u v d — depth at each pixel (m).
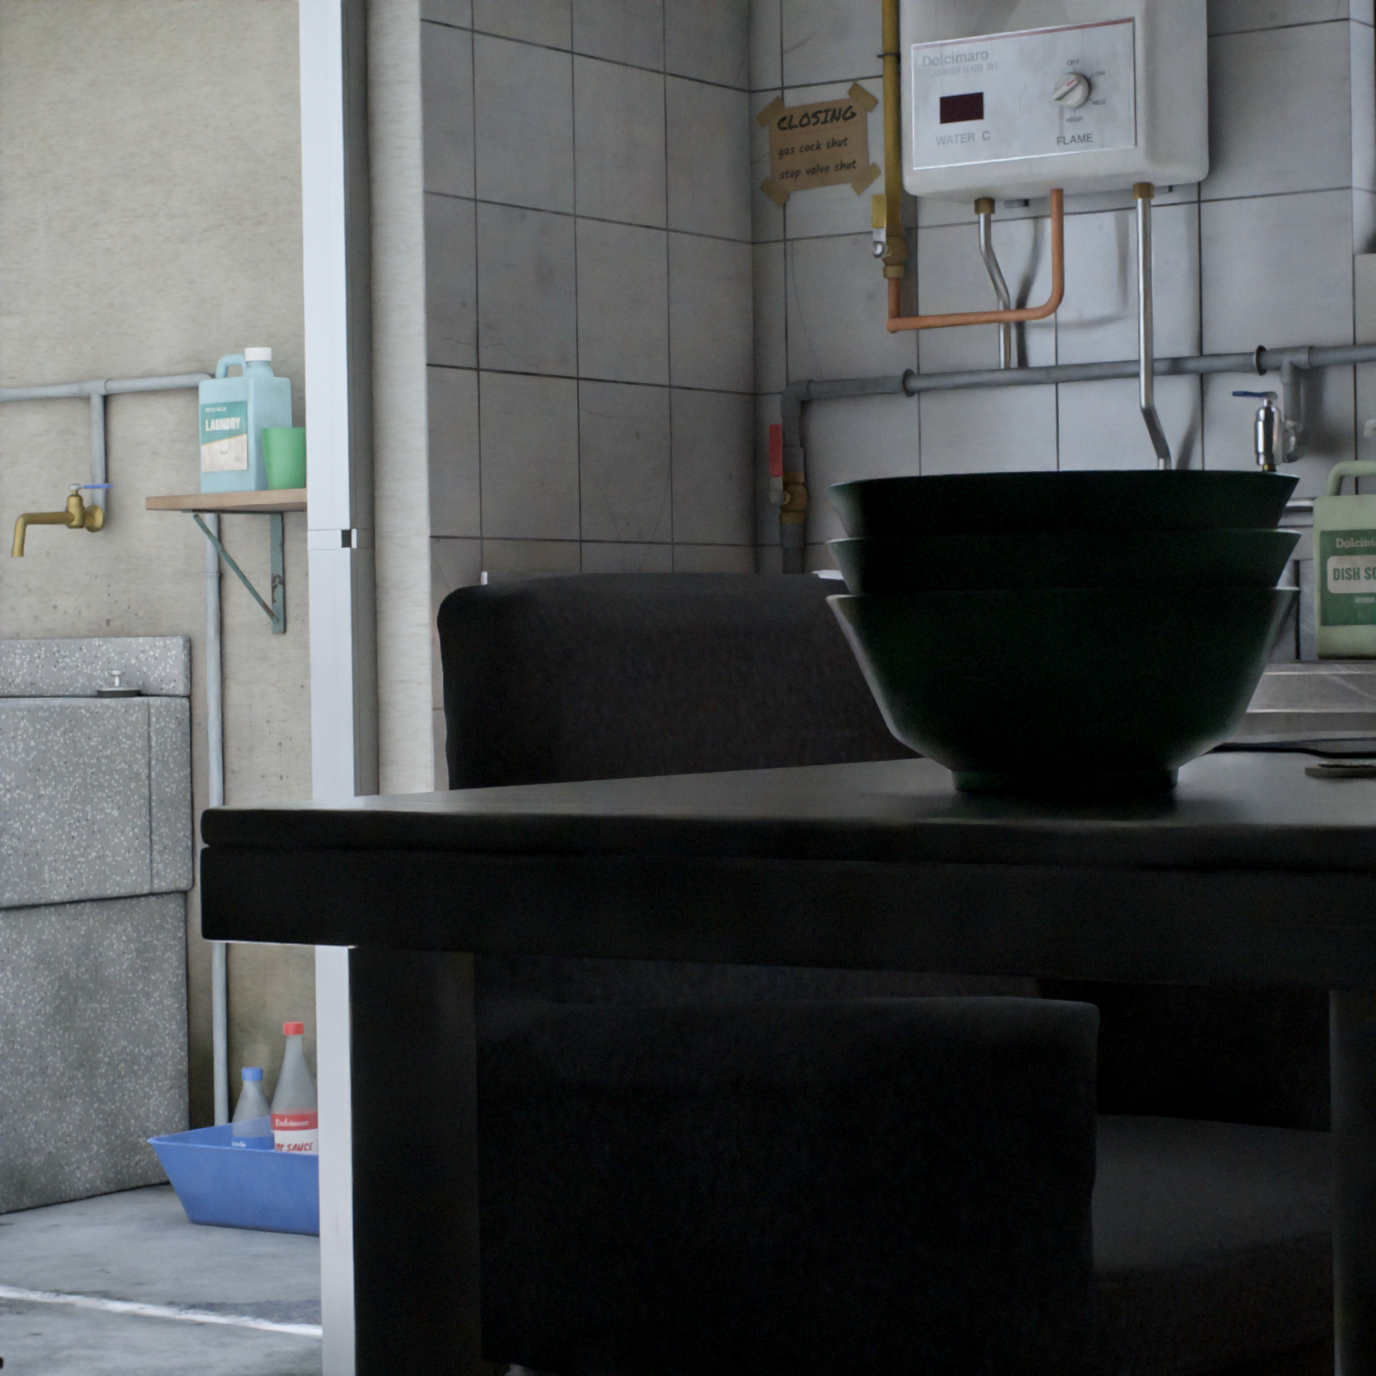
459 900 0.994
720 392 4.622
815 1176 1.989
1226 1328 1.980
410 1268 1.044
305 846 1.028
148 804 5.769
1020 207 4.461
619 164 4.437
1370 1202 1.632
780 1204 2.011
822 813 0.944
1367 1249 1.633
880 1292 1.966
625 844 0.962
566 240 4.343
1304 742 1.447
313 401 4.164
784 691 2.430
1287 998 2.417
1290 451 4.207
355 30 4.137
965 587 1.022
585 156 4.378
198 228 5.839
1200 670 1.027
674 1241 2.075
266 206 5.755
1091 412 4.410
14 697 6.058
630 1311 2.109
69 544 6.015
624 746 2.310
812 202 4.635
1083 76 4.215
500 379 4.231
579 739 2.283
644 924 0.959
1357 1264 1.635
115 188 5.942
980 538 1.012
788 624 2.447
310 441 4.168
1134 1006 2.509
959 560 1.019
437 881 0.999
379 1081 1.046
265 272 5.759
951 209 4.518
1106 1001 2.526
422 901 1.002
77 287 5.995
